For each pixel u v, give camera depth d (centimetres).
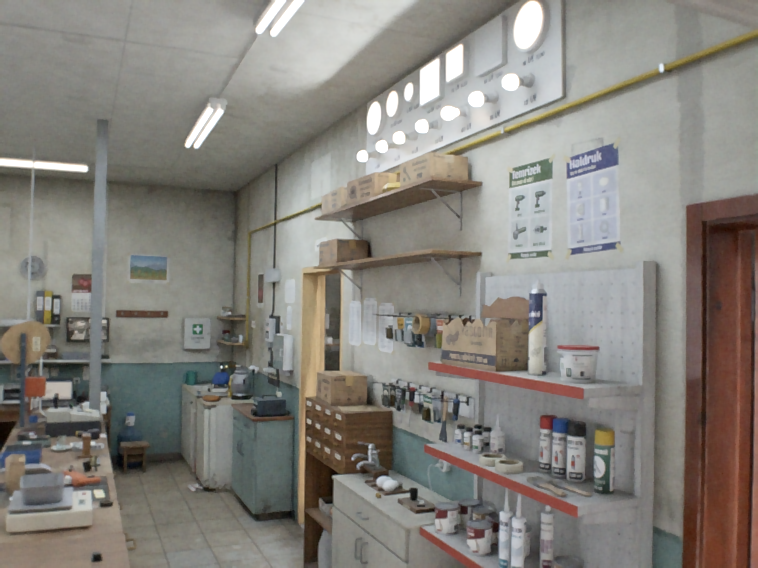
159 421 774.5
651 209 219.8
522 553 234.0
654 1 219.5
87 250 746.6
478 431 276.0
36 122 503.5
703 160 201.1
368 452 380.4
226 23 322.3
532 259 278.2
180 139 556.8
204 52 360.6
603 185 240.7
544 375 241.7
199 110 471.5
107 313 754.0
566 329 252.4
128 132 534.1
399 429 388.3
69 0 295.9
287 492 571.9
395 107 393.8
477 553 256.9
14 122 503.2
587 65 249.6
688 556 199.8
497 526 265.0
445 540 274.2
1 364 708.2
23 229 720.0
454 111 320.5
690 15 205.9
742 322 202.8
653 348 215.7
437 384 348.8
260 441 563.3
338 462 391.1
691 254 202.9
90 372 489.3
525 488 225.7
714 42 197.7
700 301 199.4
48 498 265.9
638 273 216.3
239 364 775.9
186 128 521.1
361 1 297.3
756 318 206.7
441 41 342.0
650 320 215.4
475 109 318.2
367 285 436.8
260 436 563.4
